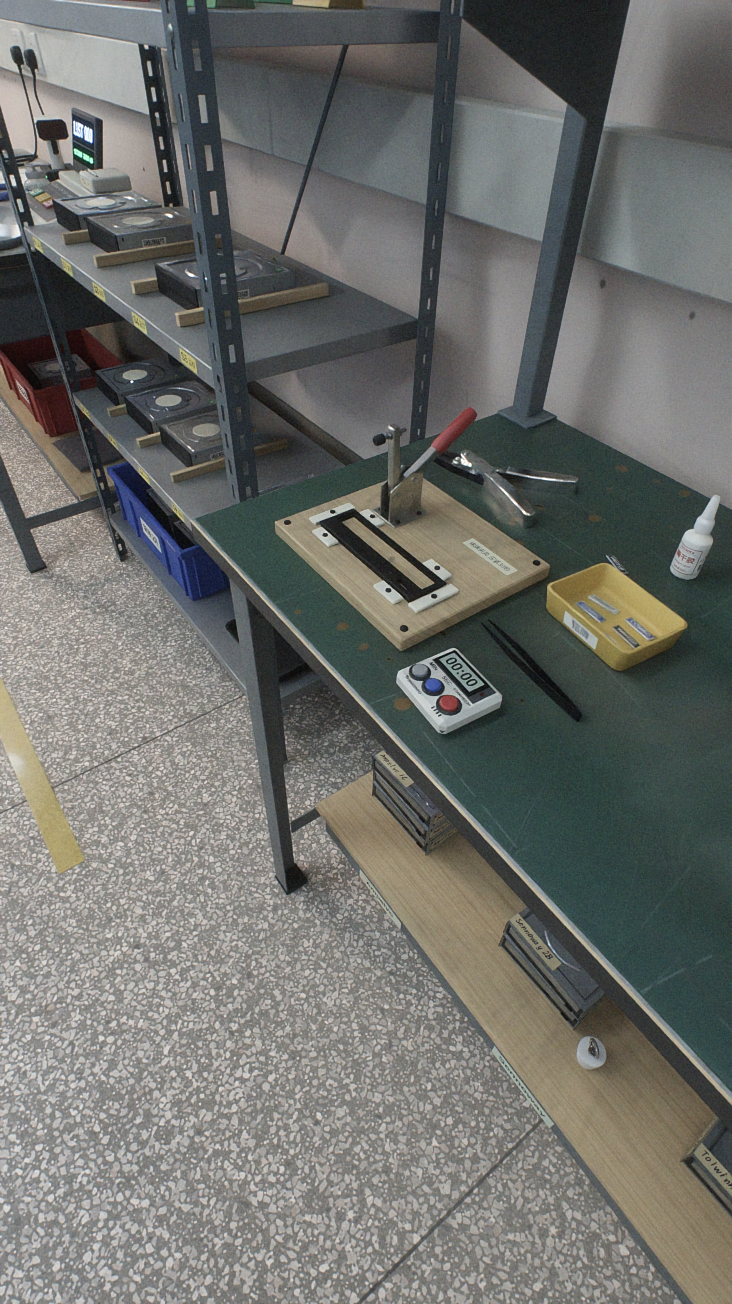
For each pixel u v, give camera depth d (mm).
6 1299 861
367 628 592
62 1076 1036
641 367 827
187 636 1729
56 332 1624
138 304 1044
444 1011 1111
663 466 857
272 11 687
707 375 766
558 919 416
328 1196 940
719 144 637
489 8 537
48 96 2045
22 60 1940
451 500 713
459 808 468
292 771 1441
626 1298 873
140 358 2313
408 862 1103
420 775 496
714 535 703
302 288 1058
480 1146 984
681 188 666
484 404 1071
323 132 1053
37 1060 1050
